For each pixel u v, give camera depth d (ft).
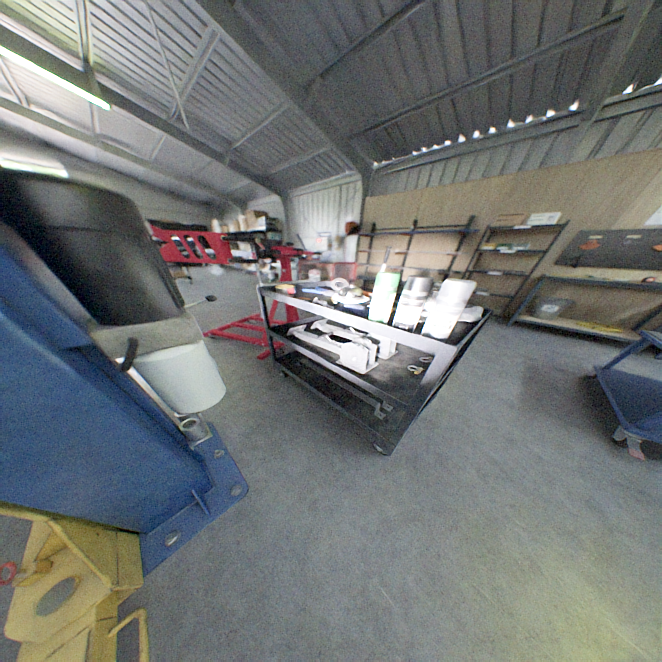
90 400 1.130
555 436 3.383
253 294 12.946
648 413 3.407
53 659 1.231
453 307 1.389
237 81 8.303
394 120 8.563
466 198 9.294
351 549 1.995
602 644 1.553
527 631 1.594
